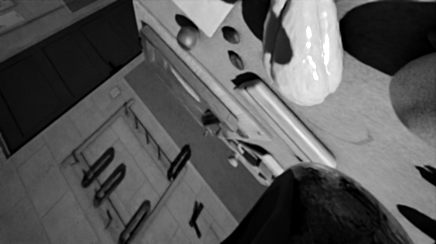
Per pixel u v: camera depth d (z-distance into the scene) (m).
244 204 1.688
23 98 1.867
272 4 0.187
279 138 0.403
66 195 1.489
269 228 0.071
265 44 0.206
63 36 2.320
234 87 0.437
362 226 0.076
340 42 0.173
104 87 2.007
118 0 2.810
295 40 0.169
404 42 0.166
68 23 2.384
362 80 0.214
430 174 0.218
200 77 0.570
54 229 1.377
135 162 1.698
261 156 0.541
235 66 0.373
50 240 1.344
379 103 0.215
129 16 2.701
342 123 0.273
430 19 0.146
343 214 0.079
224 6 0.299
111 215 1.464
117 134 1.791
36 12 2.240
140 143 1.788
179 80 0.757
